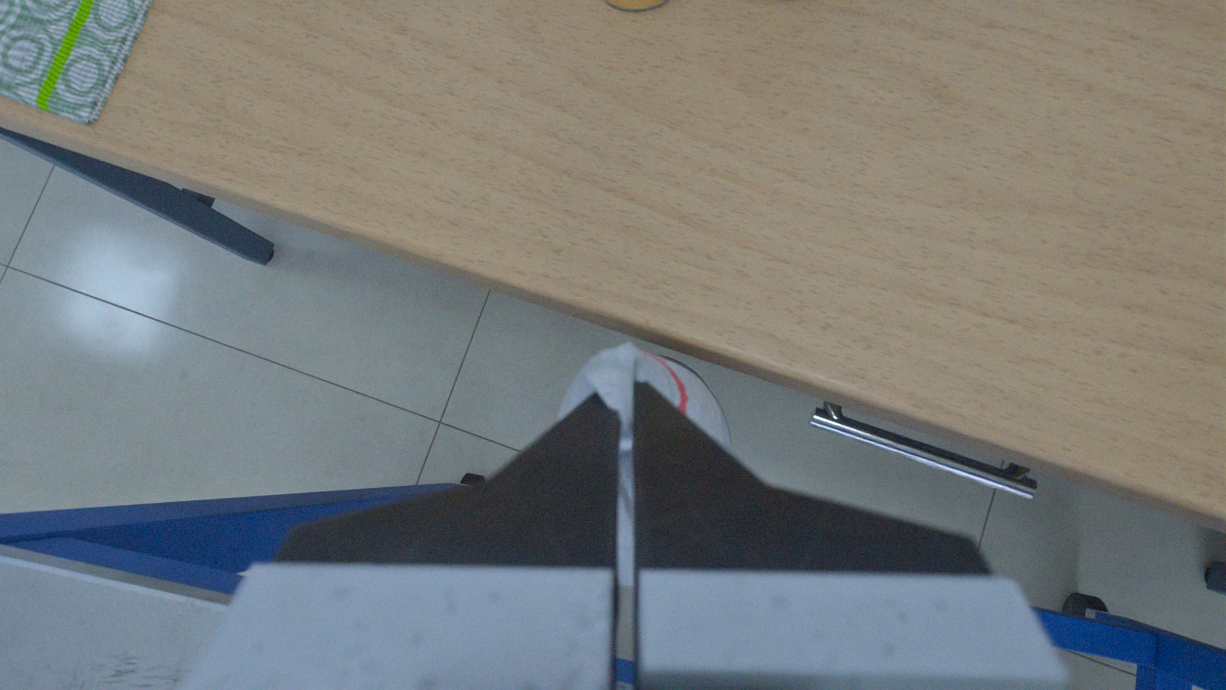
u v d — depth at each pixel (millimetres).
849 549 78
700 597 70
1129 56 289
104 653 253
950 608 69
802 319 285
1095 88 288
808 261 288
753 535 80
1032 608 808
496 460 1094
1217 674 703
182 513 408
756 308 288
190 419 1148
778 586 71
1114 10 292
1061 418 271
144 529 365
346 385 1133
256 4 329
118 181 846
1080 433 270
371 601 70
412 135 312
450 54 316
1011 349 276
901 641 66
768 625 67
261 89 322
